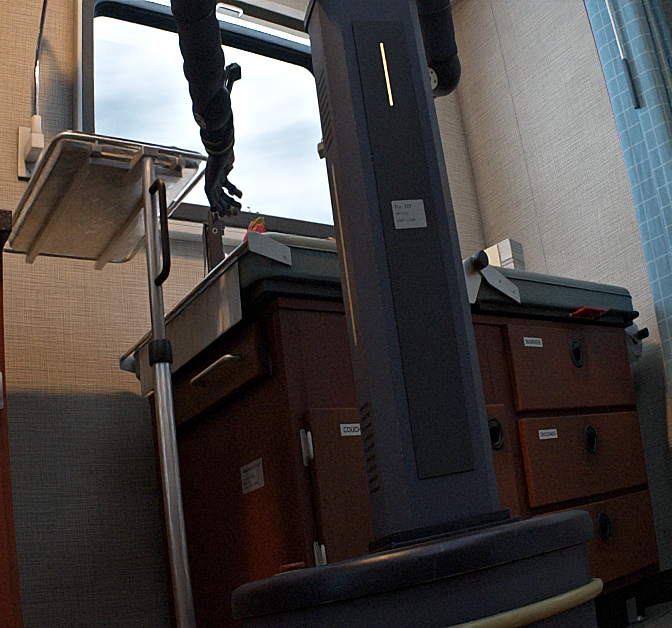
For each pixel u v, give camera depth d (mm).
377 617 893
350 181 1092
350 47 1131
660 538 2416
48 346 1940
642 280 2530
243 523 1650
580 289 2175
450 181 3069
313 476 1512
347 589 898
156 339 1366
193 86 1356
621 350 2274
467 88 3210
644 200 2350
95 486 1925
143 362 1927
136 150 1517
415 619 884
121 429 2009
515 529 915
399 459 1001
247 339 1604
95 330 2033
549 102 2869
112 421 1999
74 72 2157
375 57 1134
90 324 2028
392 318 1042
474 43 3183
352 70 1121
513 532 912
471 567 886
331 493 1513
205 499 1783
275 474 1560
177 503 1311
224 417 1726
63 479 1877
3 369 1419
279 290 1560
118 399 2025
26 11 2120
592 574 1939
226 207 1624
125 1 2367
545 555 940
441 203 1103
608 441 2119
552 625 918
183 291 2228
